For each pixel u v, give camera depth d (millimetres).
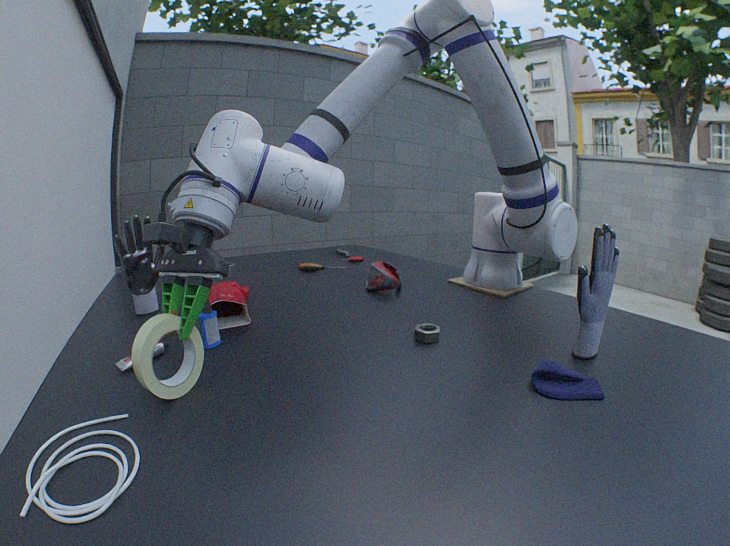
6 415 177
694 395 280
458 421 342
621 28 3254
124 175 1344
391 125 2317
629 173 3774
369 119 2196
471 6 454
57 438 205
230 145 398
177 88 1388
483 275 893
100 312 608
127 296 752
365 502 227
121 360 389
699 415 237
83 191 606
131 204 1412
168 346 474
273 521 196
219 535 169
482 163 3038
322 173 466
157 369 410
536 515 188
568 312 701
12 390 203
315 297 822
